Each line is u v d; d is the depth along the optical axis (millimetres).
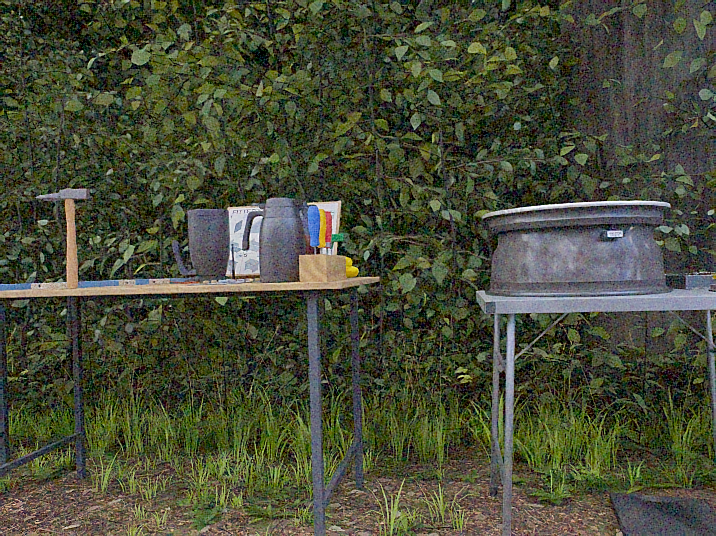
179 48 5229
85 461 2335
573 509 1871
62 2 6984
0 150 4286
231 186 3132
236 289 1503
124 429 2554
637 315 2280
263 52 5515
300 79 2546
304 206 1812
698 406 2476
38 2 6368
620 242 1525
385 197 3310
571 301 1444
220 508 1969
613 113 2577
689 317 2499
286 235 1586
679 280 1730
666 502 1831
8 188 3664
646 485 2018
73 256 1702
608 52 2578
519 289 1608
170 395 2775
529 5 2779
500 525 1769
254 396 2570
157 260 4151
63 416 2826
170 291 1535
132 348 2968
